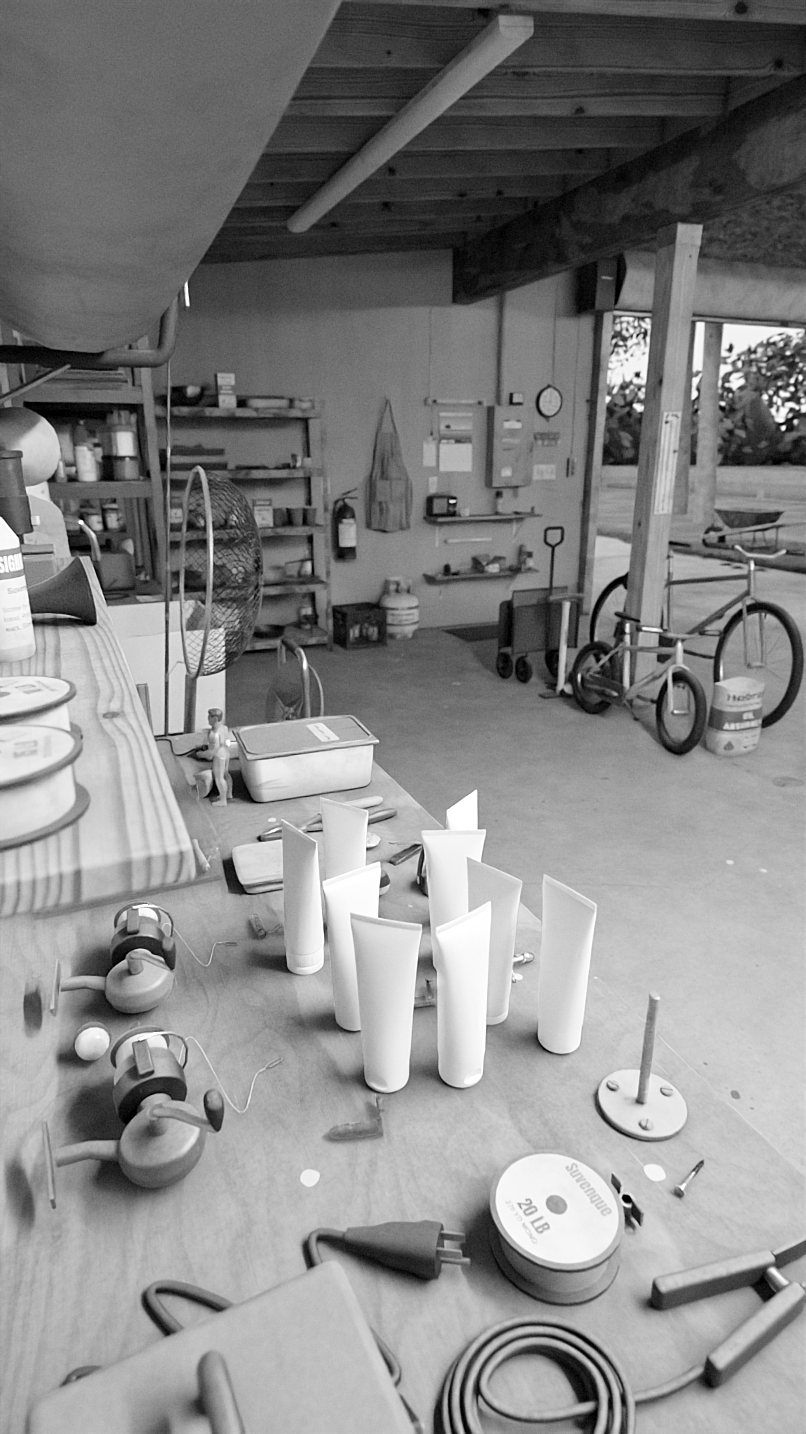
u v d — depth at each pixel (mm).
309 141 3187
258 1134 621
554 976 680
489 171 3888
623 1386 441
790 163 3153
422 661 5511
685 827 3090
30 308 731
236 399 5302
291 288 5387
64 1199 568
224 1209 560
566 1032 690
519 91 3056
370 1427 334
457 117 3377
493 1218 518
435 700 4658
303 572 5799
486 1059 696
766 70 2992
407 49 2500
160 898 947
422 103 2754
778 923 2465
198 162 389
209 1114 522
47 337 892
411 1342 476
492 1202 528
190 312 5193
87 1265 522
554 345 6243
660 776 3569
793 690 3808
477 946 635
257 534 1497
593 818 3168
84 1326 485
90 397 2728
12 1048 711
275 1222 550
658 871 2770
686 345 3939
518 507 6550
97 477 2953
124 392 2764
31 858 349
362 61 2461
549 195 4599
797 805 3275
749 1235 540
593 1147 608
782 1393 449
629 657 4163
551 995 685
